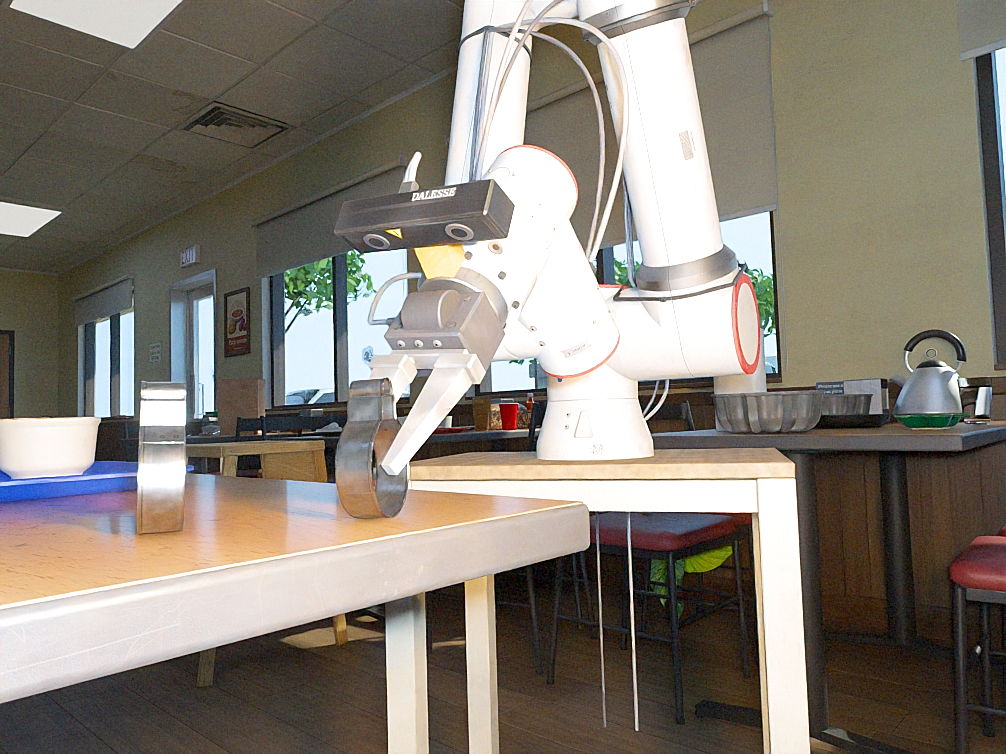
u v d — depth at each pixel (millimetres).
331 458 3595
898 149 2545
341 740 1786
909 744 1673
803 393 1618
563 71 3601
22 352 8950
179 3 3376
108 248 8044
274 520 419
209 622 278
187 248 6516
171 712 1995
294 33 3750
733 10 2985
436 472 819
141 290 7354
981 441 1437
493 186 431
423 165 4331
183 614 271
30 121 4714
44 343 9132
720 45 2996
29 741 1836
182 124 4819
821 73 2734
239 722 1913
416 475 826
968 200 2396
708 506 730
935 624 2428
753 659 2275
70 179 5823
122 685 2217
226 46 3858
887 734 1728
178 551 324
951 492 2407
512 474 791
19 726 1932
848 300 2649
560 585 2120
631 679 2136
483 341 478
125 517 455
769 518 710
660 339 814
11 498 581
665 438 1728
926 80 2490
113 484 631
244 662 2397
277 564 302
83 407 8698
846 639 2357
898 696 1951
